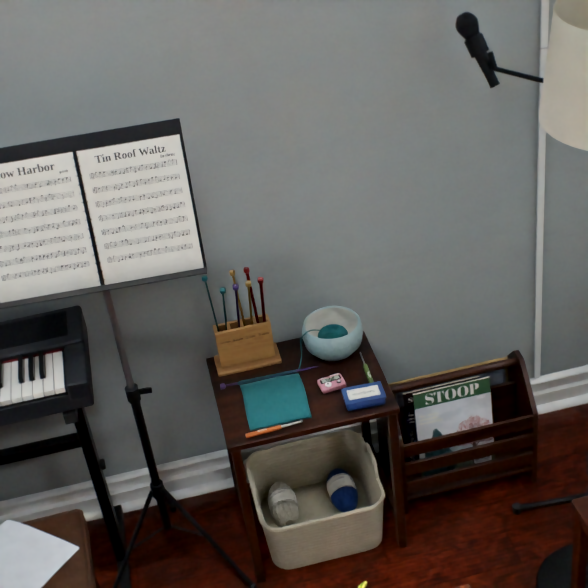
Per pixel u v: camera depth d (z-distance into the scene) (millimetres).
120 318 2709
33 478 2932
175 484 3033
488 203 2757
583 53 1744
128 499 3025
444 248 2805
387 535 2847
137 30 2316
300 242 2700
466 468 2856
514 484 2946
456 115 2597
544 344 3064
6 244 2252
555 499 2802
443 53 2500
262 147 2533
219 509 2993
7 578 2264
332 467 3000
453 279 2867
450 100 2571
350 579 2741
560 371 3134
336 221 2689
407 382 2809
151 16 2306
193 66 2387
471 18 2360
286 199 2623
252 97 2458
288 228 2670
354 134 2566
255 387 2647
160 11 2304
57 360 2422
